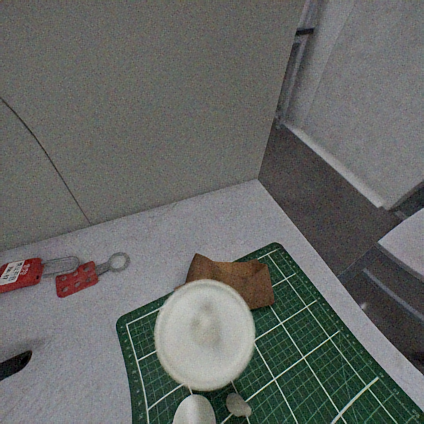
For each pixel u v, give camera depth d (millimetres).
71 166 316
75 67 238
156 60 264
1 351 296
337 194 1563
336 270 1193
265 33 292
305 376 281
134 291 343
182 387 268
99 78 253
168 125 333
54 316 314
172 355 107
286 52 323
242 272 352
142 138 331
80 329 305
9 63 227
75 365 281
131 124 309
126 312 323
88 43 230
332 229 1367
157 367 280
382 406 277
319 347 302
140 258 378
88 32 225
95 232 407
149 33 242
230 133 392
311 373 283
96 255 378
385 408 276
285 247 405
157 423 251
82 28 223
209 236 412
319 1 1439
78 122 278
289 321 323
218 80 314
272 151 1854
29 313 317
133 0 223
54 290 337
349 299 348
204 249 394
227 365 105
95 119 284
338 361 293
